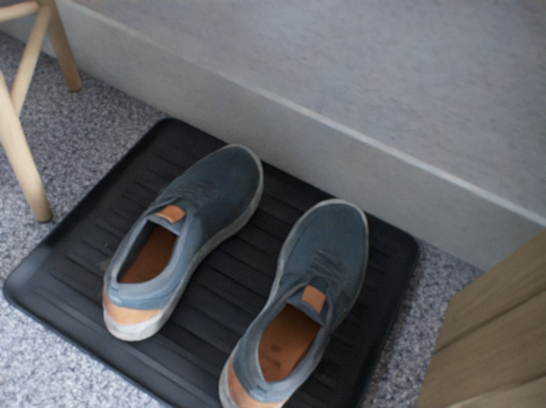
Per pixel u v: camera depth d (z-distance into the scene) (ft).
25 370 1.646
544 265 1.333
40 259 1.854
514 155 1.600
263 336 1.606
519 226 1.754
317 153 2.026
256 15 1.733
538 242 1.445
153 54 2.114
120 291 1.396
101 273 1.841
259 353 1.570
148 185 2.092
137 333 1.643
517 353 1.224
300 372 1.382
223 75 1.992
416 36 1.484
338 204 1.869
